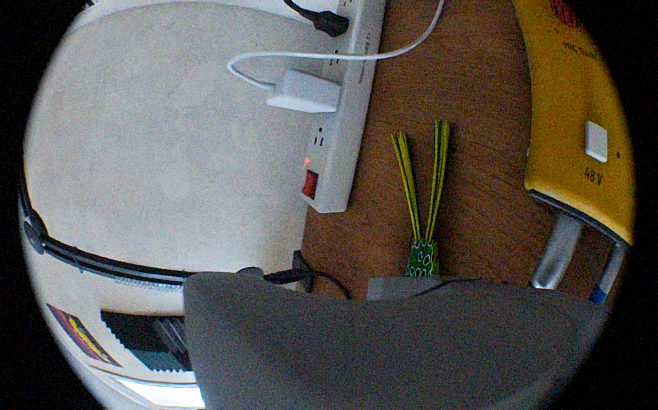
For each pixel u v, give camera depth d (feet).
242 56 0.331
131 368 1.234
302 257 1.016
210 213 1.739
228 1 0.971
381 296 0.298
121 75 0.754
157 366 1.604
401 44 0.458
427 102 0.423
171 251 1.590
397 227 0.522
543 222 0.202
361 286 0.640
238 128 1.621
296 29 1.481
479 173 0.329
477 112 0.316
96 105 0.676
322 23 0.453
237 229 1.959
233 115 1.551
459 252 0.365
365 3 0.422
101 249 1.027
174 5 0.720
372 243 0.603
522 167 0.243
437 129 0.393
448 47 0.336
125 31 0.530
